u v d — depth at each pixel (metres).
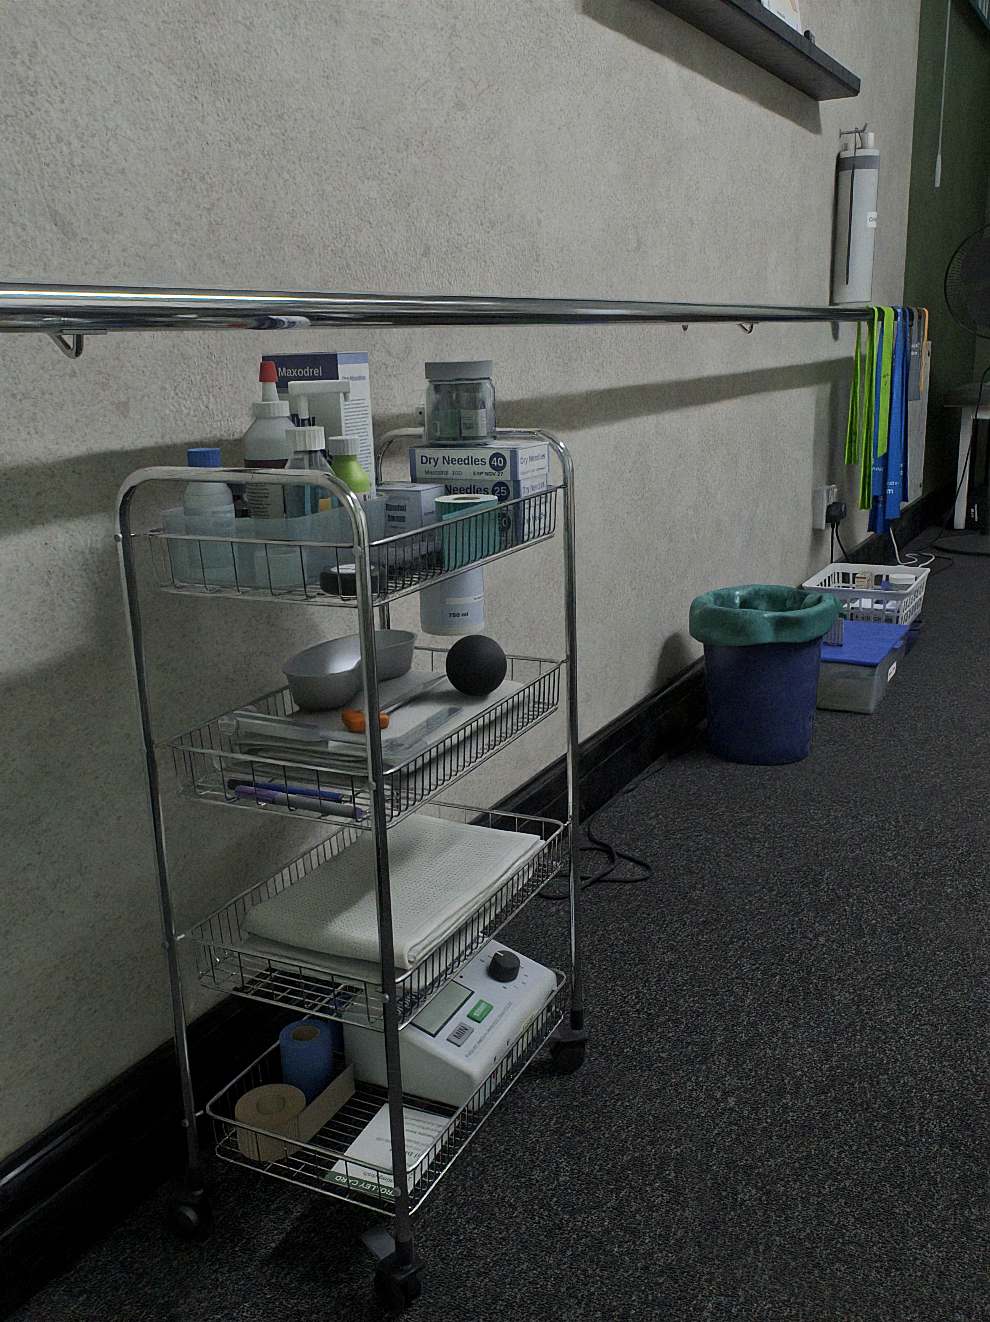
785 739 2.398
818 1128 1.315
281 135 1.299
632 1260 1.137
